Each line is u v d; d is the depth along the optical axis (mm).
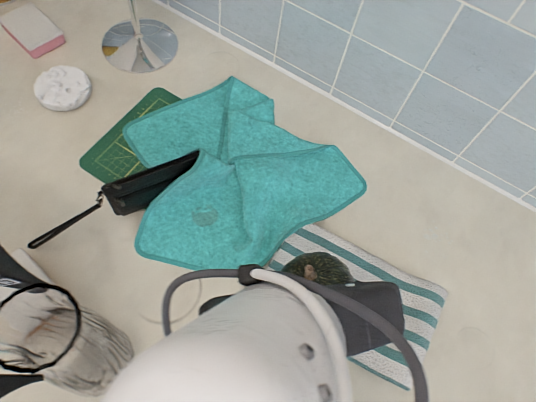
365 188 650
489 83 549
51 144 637
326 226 619
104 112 670
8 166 615
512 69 519
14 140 634
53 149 633
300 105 711
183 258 576
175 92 699
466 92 577
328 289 219
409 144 696
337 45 637
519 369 555
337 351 181
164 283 562
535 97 530
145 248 577
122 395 131
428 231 631
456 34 525
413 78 607
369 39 598
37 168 618
